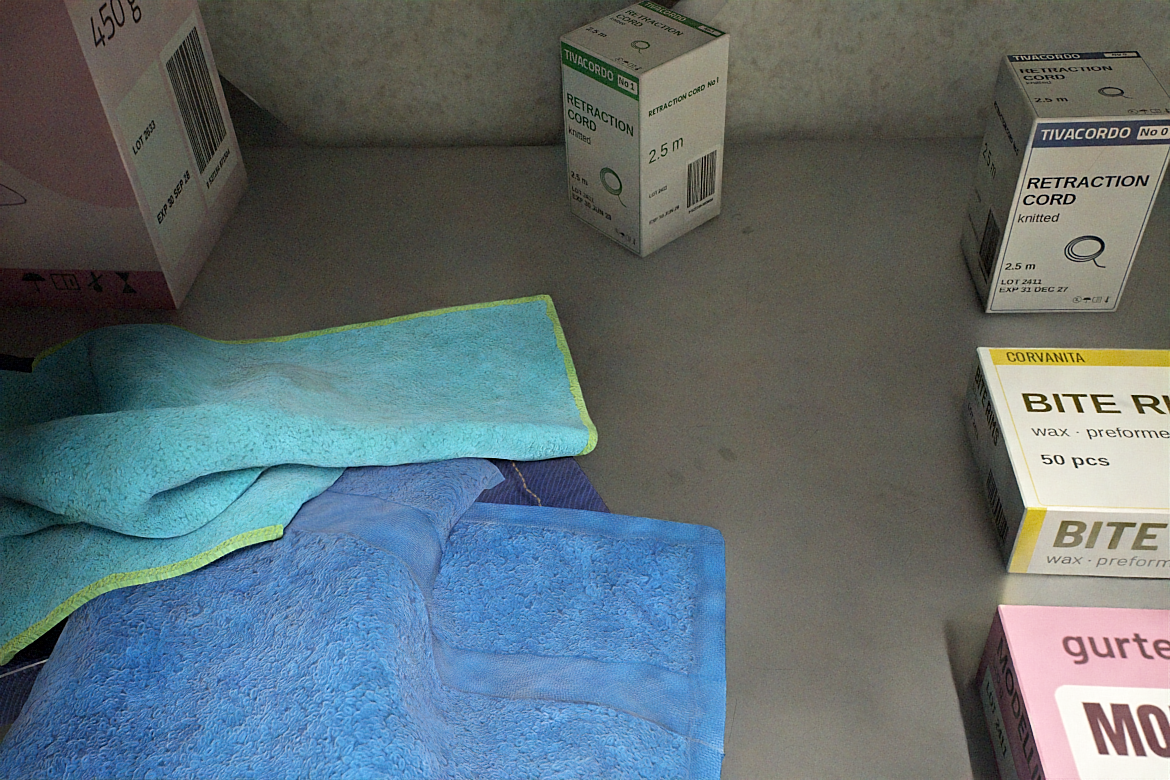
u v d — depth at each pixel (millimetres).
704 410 419
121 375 376
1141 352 388
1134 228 427
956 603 350
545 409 414
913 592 353
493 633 339
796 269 483
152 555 326
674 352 445
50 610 319
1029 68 427
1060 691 286
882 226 504
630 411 420
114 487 315
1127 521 339
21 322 474
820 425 410
